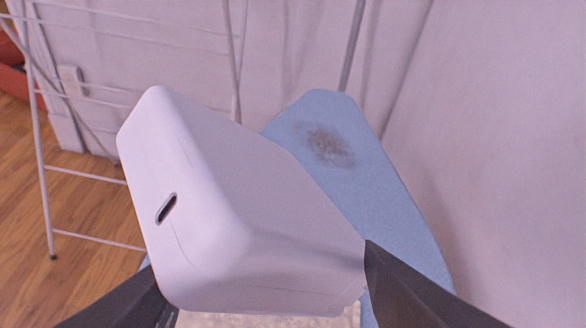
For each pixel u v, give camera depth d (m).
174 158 0.104
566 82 0.414
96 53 1.380
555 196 0.396
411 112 1.062
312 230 0.114
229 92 1.402
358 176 0.580
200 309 0.093
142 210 0.107
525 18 0.529
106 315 0.081
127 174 0.120
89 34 1.330
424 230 0.521
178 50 1.316
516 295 0.429
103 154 1.731
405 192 0.567
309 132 0.641
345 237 0.131
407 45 1.170
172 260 0.090
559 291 0.363
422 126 0.931
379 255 0.111
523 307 0.412
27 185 1.577
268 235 0.093
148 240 0.100
